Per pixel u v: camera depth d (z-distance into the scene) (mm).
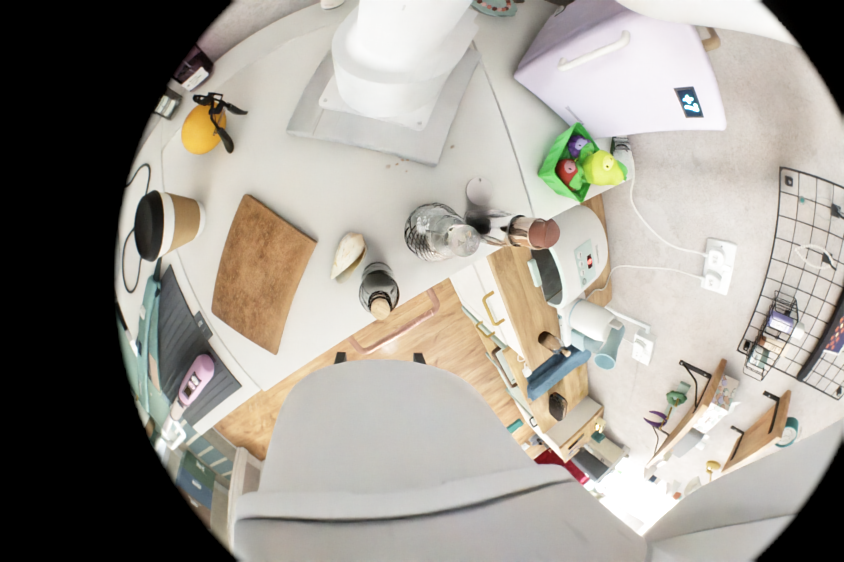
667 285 542
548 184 317
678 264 481
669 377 655
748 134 163
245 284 137
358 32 69
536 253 503
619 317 795
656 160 399
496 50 214
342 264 193
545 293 552
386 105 148
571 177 279
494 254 450
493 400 1522
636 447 1081
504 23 198
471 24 118
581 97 225
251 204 124
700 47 57
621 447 1284
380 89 119
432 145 213
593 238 466
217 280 110
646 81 143
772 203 179
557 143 295
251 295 143
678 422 662
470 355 1295
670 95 141
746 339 317
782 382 193
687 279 471
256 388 159
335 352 869
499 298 565
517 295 510
